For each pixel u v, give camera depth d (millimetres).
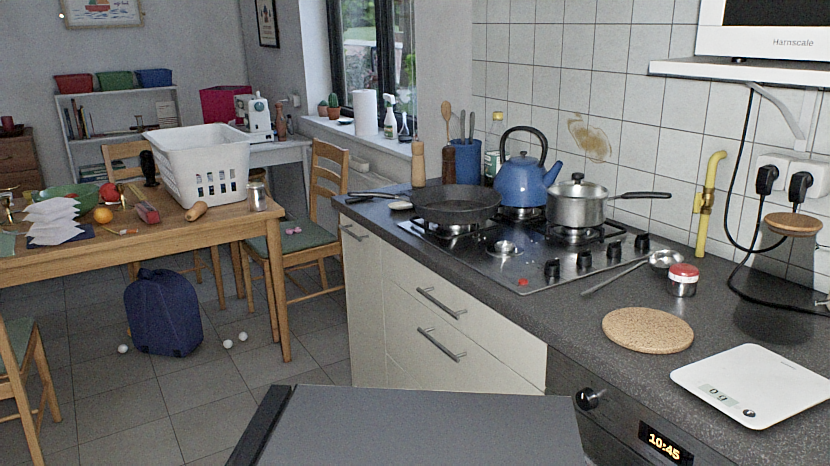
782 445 883
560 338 1199
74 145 4460
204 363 2827
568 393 1226
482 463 947
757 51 966
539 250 1601
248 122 3807
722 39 1012
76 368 2815
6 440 2343
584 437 1210
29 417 1988
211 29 4725
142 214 2416
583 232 1692
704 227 1514
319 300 3417
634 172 1724
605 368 1105
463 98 2392
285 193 4708
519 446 982
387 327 2011
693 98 1518
